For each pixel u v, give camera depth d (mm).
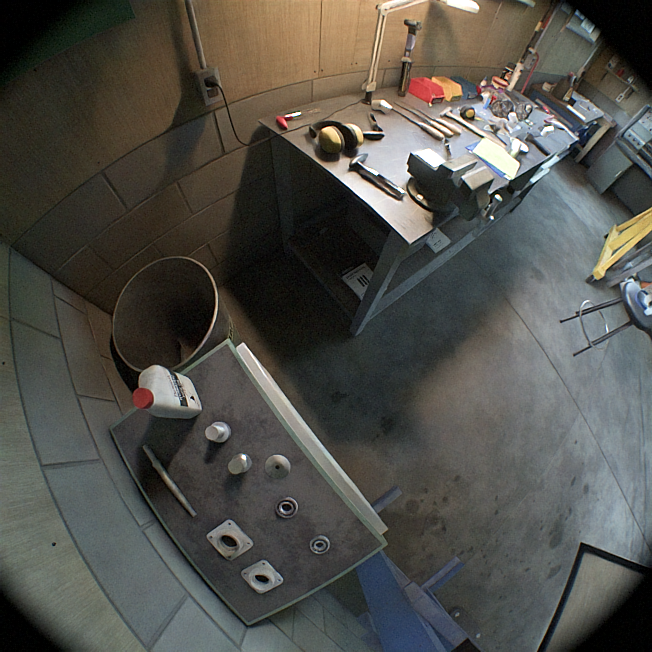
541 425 1315
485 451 1275
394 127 778
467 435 1307
